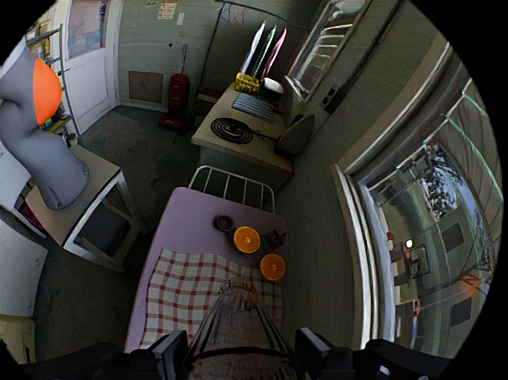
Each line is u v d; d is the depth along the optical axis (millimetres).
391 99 203
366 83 282
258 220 469
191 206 425
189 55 1322
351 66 340
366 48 241
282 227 484
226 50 1259
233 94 935
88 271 815
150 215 1229
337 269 301
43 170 235
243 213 466
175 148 1705
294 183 638
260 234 447
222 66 1436
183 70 1493
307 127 526
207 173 737
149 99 1842
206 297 316
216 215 435
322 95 539
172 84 1469
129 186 1290
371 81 260
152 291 285
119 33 884
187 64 1424
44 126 706
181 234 376
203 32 1069
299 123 521
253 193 809
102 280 833
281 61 1280
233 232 424
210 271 351
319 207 441
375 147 270
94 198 425
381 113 243
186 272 333
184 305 292
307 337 64
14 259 288
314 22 680
